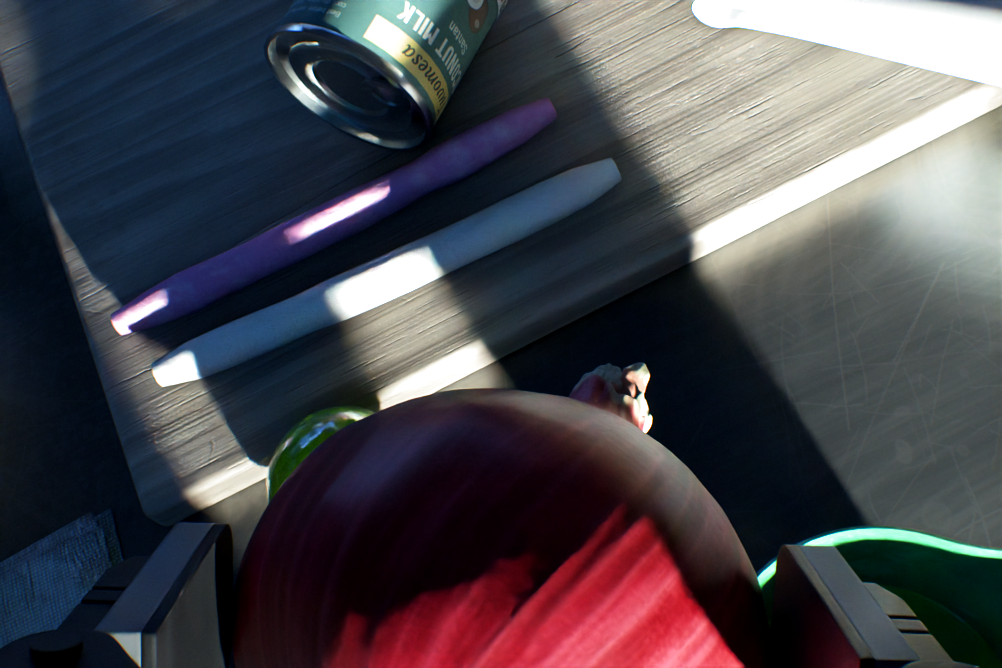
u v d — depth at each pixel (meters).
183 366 0.469
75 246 0.523
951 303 0.455
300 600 0.146
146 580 0.142
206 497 0.468
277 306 0.470
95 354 0.497
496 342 0.466
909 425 0.438
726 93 0.492
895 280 0.464
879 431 0.439
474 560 0.140
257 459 0.463
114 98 0.555
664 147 0.486
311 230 0.483
